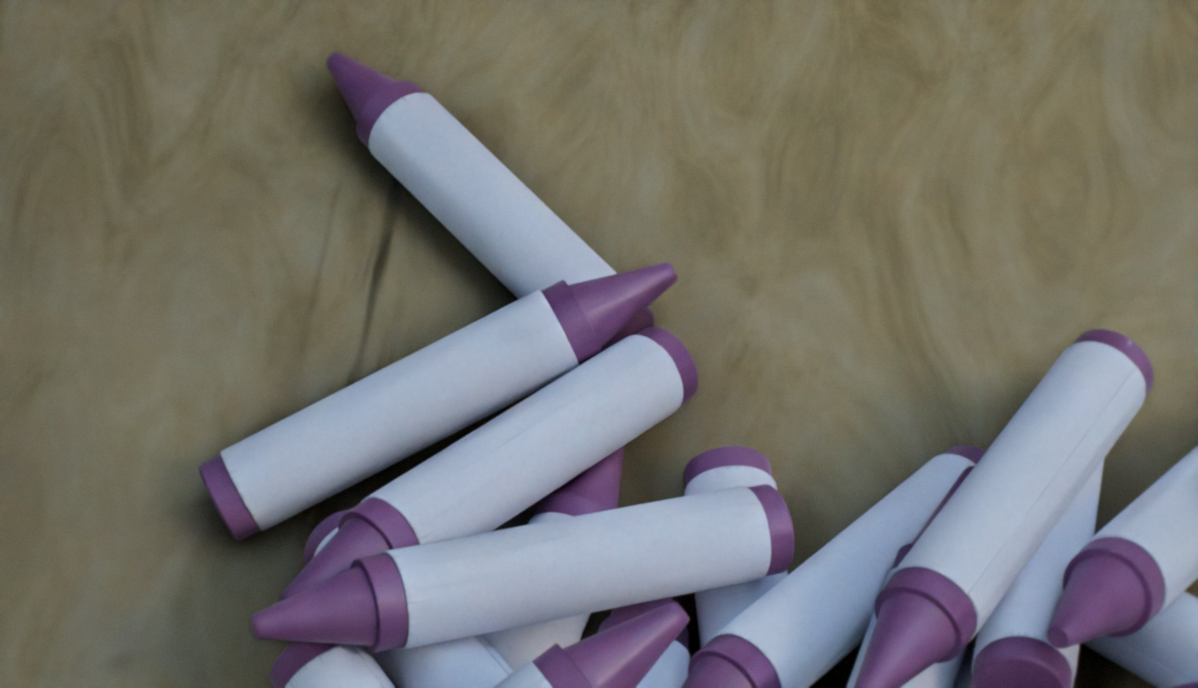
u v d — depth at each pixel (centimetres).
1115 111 59.2
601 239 57.7
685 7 61.3
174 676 52.0
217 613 52.8
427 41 61.0
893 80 59.9
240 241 57.9
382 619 47.2
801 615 48.6
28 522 54.1
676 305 56.6
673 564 49.1
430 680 48.1
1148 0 61.0
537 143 59.2
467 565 47.8
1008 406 54.9
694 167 58.7
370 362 56.0
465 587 47.7
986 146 58.8
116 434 55.2
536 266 55.4
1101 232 57.4
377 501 49.5
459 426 53.3
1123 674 51.4
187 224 58.2
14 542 53.8
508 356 52.9
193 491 54.4
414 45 60.9
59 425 55.4
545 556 48.3
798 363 55.7
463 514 49.8
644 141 59.1
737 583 50.2
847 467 54.2
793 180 58.4
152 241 58.0
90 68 60.8
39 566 53.5
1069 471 48.8
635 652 45.2
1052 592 48.1
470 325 53.5
